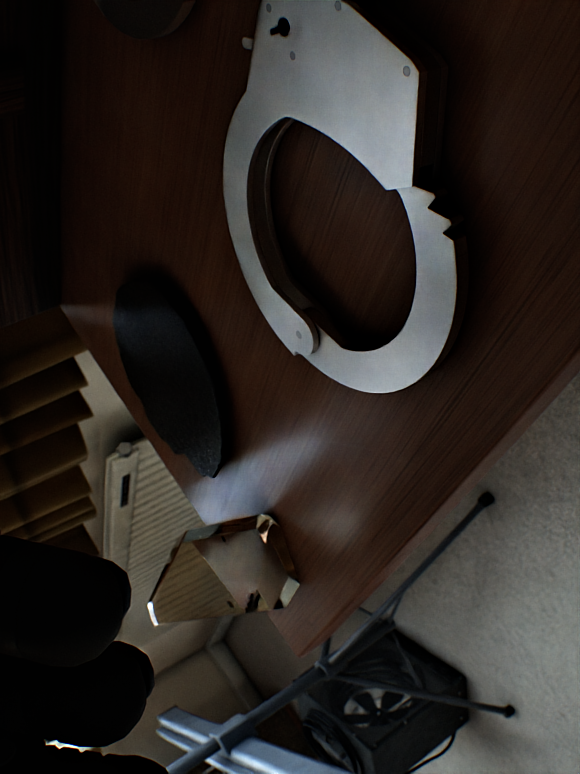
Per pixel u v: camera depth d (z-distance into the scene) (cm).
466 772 187.6
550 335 14.7
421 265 15.9
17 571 11.7
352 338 20.3
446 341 16.3
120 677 13.0
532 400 15.9
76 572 11.9
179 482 37.1
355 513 24.0
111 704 12.7
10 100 27.1
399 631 186.4
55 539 83.9
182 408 30.9
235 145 19.4
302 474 25.9
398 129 14.5
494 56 13.0
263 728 273.0
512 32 12.5
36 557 12.1
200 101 21.6
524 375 15.7
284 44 16.1
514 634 147.2
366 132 15.3
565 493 120.7
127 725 13.0
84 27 25.8
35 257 37.0
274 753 118.4
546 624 137.7
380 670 187.5
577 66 11.7
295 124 18.5
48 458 65.8
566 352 14.5
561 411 114.6
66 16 26.6
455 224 14.9
